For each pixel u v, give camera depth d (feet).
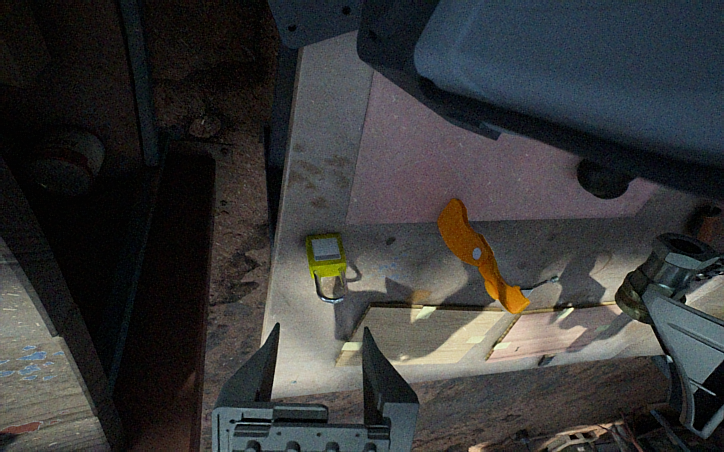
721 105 0.263
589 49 0.344
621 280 2.254
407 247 1.621
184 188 3.622
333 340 2.013
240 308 5.972
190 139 3.906
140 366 2.406
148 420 2.210
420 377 2.586
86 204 3.340
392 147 1.250
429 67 0.499
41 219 3.131
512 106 0.446
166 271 2.940
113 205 3.404
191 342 2.596
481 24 0.448
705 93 0.269
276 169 3.498
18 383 1.352
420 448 13.613
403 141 1.243
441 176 1.383
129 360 2.415
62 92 2.789
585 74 0.339
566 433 17.192
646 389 14.598
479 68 0.440
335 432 0.658
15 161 2.873
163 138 3.682
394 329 1.999
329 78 1.052
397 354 2.201
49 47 2.609
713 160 0.290
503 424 13.917
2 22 2.238
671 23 0.301
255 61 3.524
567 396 13.250
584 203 1.669
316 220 1.403
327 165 1.246
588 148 0.332
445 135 1.263
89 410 1.585
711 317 1.242
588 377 12.275
